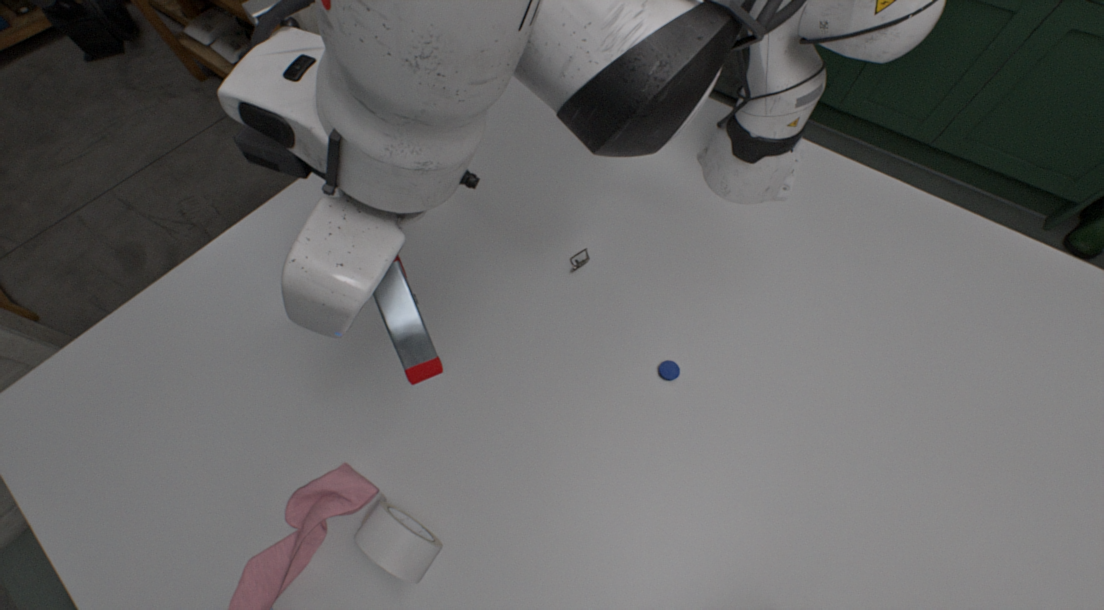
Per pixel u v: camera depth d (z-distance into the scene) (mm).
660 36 215
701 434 632
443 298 752
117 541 590
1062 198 1699
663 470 611
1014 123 1583
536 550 570
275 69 241
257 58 243
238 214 1923
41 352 1129
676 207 830
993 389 650
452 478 614
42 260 1837
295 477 622
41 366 715
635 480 606
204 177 2036
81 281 1780
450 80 181
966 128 1674
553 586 551
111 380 700
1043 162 1611
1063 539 558
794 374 670
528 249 795
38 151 2154
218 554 579
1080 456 603
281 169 295
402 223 309
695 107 238
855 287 738
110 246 1861
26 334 1099
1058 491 583
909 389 654
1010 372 661
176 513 604
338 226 279
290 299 278
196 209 1944
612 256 782
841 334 699
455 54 171
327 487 583
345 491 588
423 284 767
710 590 544
